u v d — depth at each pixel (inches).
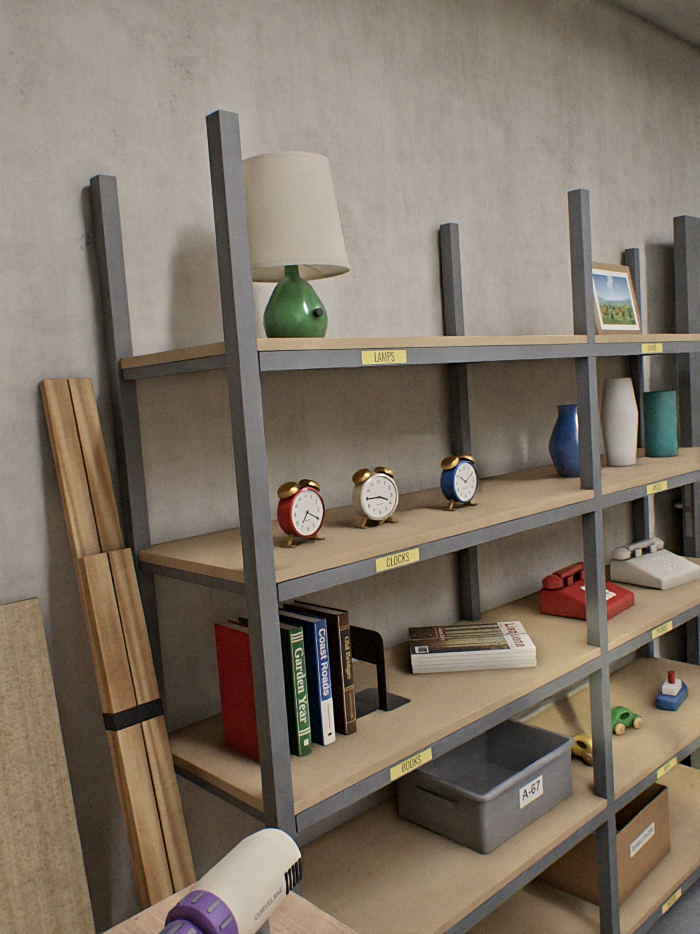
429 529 60.17
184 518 64.87
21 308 55.75
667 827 92.96
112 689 54.17
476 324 89.69
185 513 64.92
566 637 79.65
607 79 107.48
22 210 55.66
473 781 82.45
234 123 46.89
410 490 82.92
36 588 56.85
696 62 125.23
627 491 78.80
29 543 56.45
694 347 88.14
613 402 90.66
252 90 68.53
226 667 59.17
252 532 48.48
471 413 89.41
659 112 117.44
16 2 55.10
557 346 70.02
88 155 58.80
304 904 39.62
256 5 68.64
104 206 57.59
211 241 66.07
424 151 83.33
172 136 63.44
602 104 106.75
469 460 70.57
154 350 62.74
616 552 98.15
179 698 64.89
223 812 68.00
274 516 71.04
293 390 72.21
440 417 85.88
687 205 124.13
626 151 111.24
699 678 105.79
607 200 108.10
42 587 57.13
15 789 53.75
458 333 84.49
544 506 69.30
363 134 77.42
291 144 71.50
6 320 55.08
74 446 56.58
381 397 79.79
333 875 68.37
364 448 78.35
